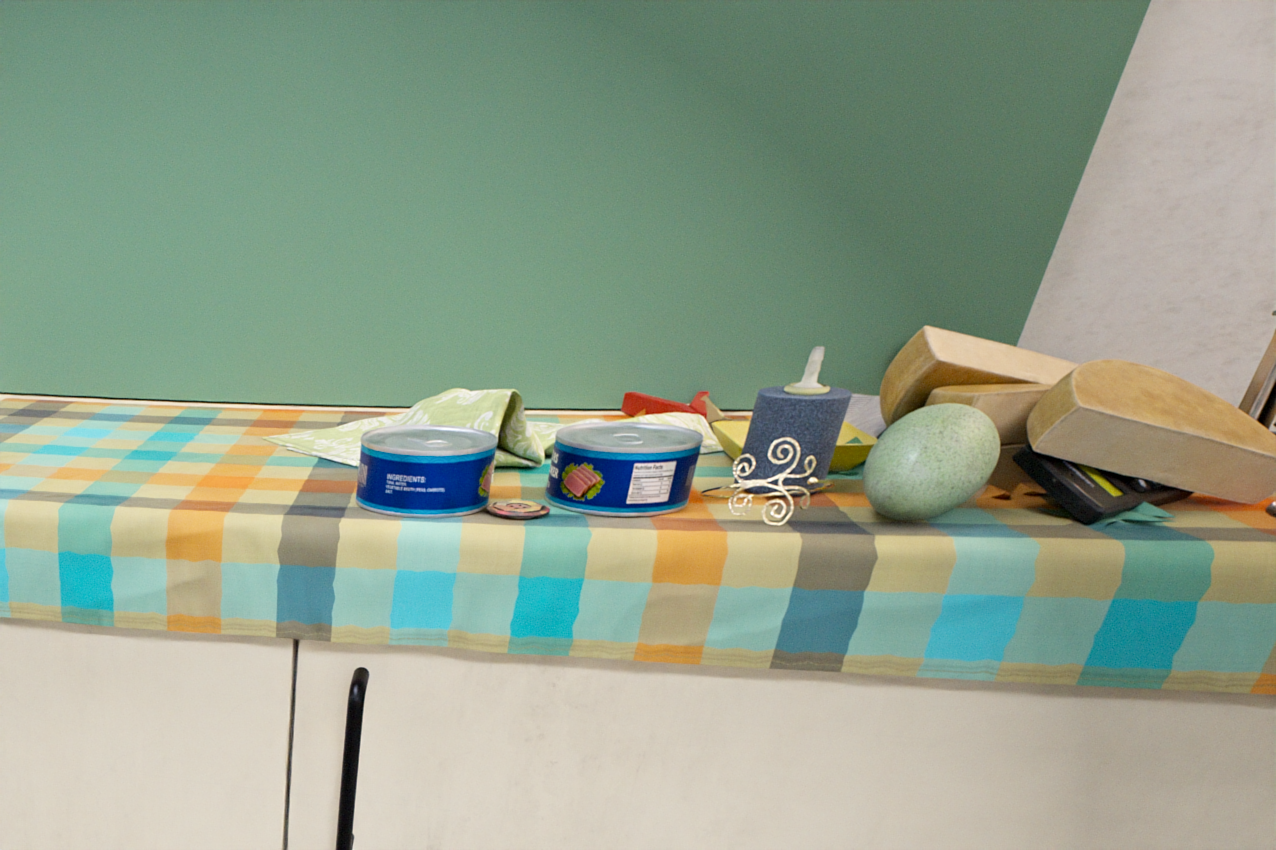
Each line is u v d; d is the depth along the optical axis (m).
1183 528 0.665
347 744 0.757
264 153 0.993
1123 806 0.710
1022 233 0.915
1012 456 0.696
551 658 0.739
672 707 0.737
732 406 1.006
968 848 0.742
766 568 0.669
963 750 0.713
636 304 0.985
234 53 0.966
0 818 0.898
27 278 1.082
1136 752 0.695
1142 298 0.936
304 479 0.825
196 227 1.030
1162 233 0.916
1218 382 0.952
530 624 0.708
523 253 0.985
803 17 0.883
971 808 0.729
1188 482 0.689
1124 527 0.667
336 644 0.766
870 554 0.658
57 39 0.990
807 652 0.685
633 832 0.784
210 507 0.751
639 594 0.688
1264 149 0.884
